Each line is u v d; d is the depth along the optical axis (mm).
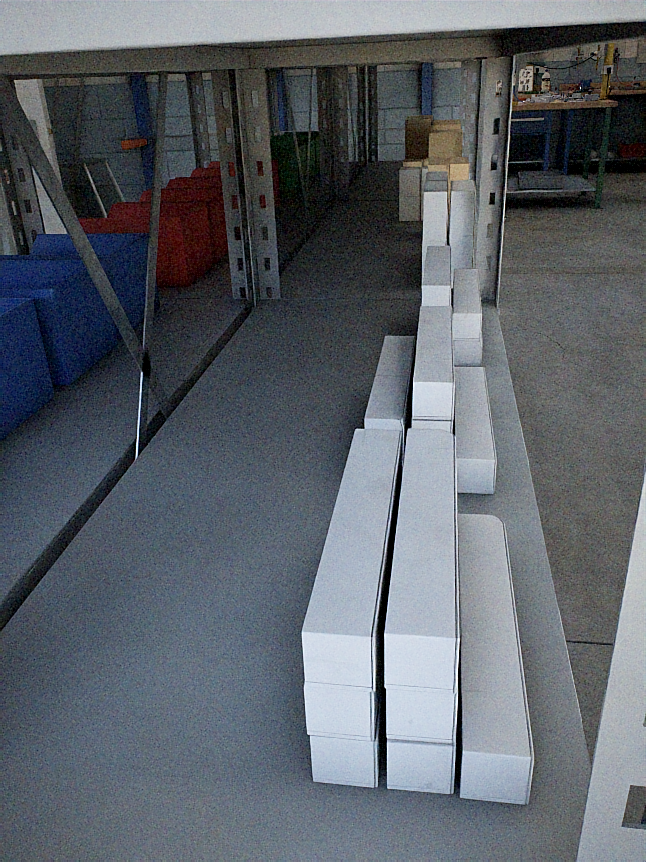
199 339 1062
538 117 8808
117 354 1019
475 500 640
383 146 4472
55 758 414
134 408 850
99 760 412
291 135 2808
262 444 754
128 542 605
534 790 384
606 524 2133
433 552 399
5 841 370
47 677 471
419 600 364
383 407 656
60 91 4615
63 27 173
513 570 550
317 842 363
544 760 400
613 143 8923
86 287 950
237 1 165
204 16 168
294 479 686
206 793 390
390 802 381
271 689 454
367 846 360
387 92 4335
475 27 161
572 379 3106
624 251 5100
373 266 1409
